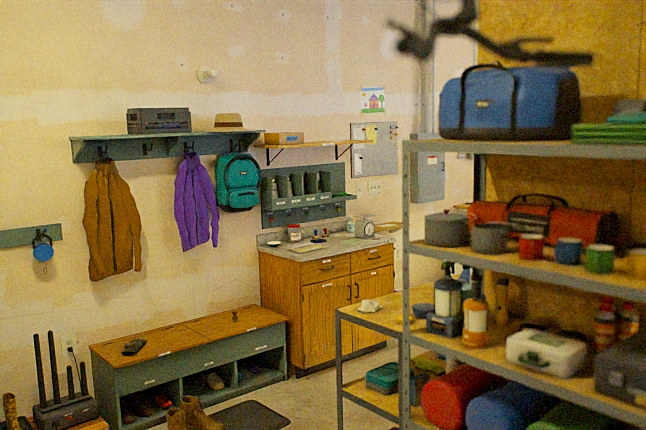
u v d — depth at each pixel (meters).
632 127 1.723
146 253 3.901
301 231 4.664
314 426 3.608
